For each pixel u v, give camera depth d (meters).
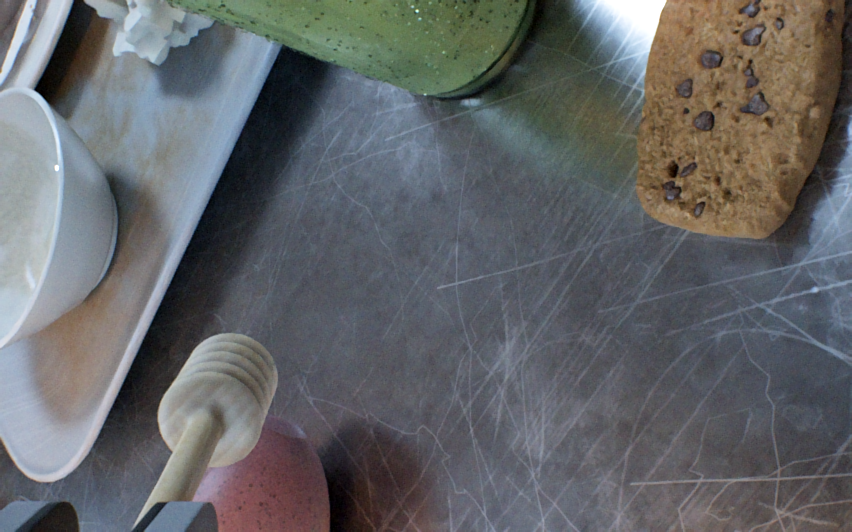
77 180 0.354
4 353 0.440
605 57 0.249
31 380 0.423
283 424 0.274
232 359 0.176
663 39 0.225
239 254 0.344
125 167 0.402
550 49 0.262
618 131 0.243
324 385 0.304
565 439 0.241
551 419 0.244
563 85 0.257
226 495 0.254
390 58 0.244
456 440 0.264
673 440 0.221
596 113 0.249
